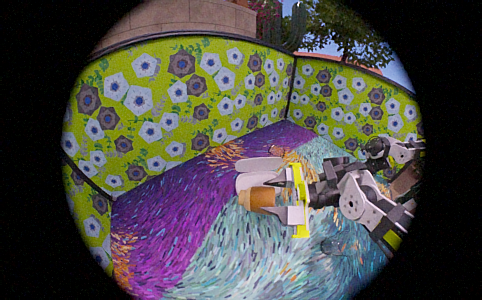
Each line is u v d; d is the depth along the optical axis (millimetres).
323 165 145
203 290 139
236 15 452
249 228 296
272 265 202
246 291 146
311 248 223
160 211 312
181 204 347
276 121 880
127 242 183
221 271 191
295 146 621
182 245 236
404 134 190
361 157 490
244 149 597
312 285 130
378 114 311
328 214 300
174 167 489
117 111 205
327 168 136
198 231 280
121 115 222
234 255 230
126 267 112
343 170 127
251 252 237
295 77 665
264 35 1385
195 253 224
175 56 241
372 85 274
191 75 321
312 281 140
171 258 196
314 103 653
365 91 327
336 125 584
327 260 178
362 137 449
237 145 625
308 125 778
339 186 145
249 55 400
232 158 543
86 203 124
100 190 221
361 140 461
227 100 489
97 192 206
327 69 452
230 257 225
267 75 539
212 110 470
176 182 422
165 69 249
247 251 240
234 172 474
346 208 119
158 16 212
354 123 468
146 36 132
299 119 824
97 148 186
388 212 52
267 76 544
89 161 167
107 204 240
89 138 149
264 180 423
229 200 373
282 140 668
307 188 190
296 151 585
